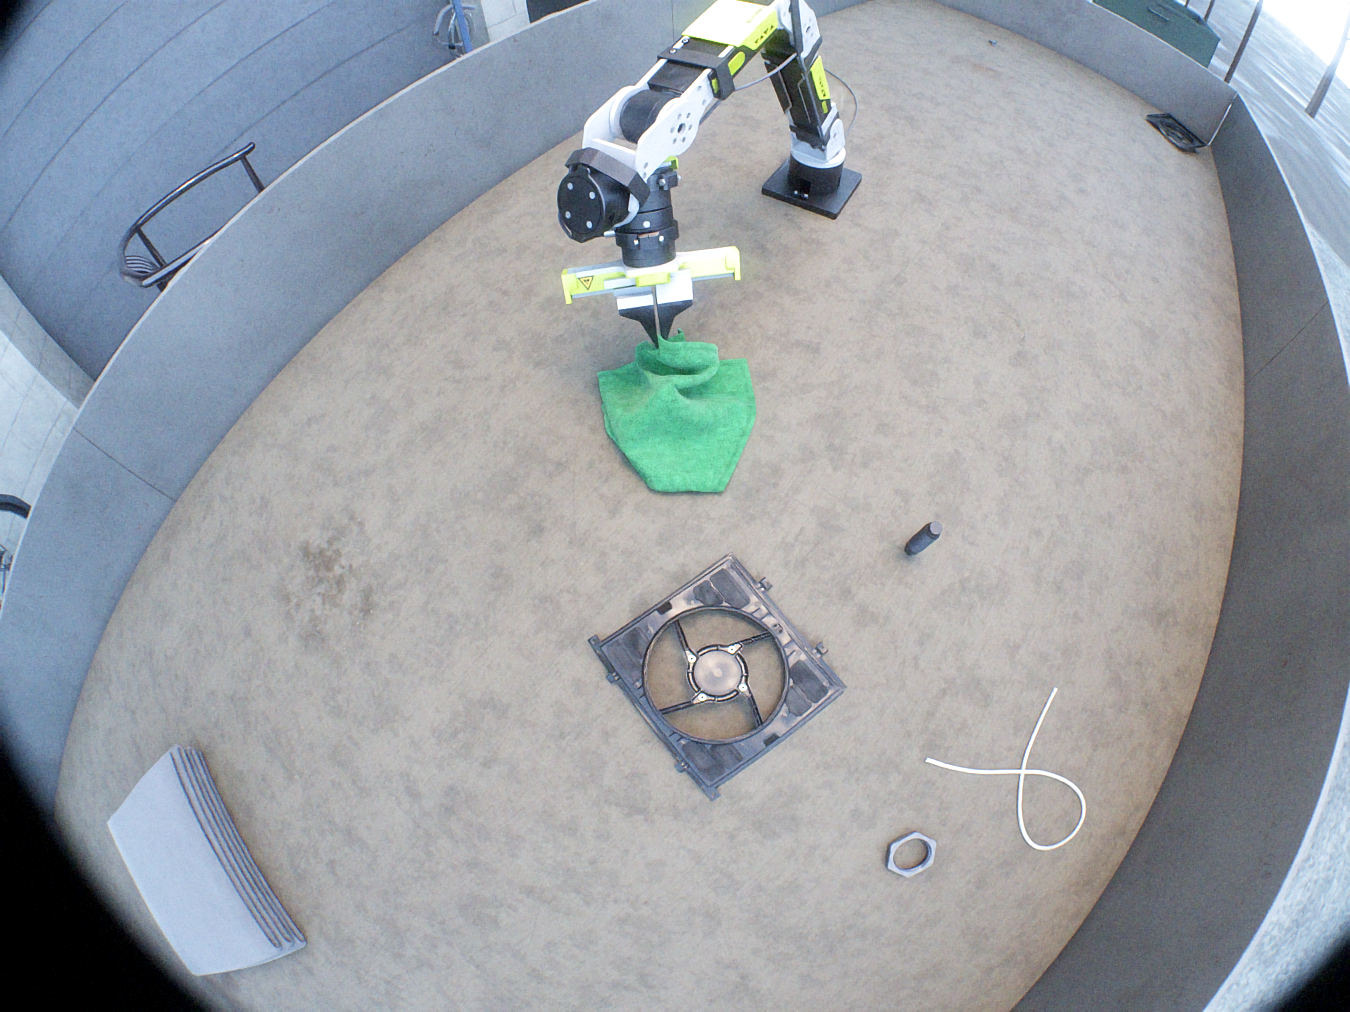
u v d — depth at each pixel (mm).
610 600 536
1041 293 794
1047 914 309
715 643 483
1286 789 184
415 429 635
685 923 339
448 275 785
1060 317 768
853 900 355
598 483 608
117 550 401
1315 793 141
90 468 335
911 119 1074
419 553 547
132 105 885
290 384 666
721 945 324
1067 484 613
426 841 358
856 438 647
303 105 1844
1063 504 598
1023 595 538
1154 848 300
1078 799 393
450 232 844
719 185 903
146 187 1193
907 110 1098
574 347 710
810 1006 270
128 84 798
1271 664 330
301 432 622
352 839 334
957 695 480
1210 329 782
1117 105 1328
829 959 310
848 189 885
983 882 351
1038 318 763
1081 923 288
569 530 576
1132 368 719
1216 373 723
